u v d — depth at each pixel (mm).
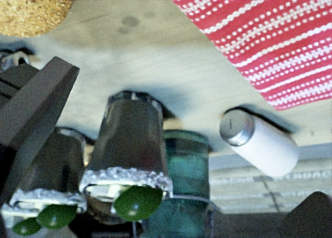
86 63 280
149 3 214
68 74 74
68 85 75
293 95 293
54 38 250
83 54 268
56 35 247
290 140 376
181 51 261
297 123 381
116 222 1397
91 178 276
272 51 240
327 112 353
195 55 265
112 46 257
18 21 182
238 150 348
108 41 252
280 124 385
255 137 336
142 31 240
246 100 333
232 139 329
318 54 242
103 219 1309
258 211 2155
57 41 253
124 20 230
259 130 338
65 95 79
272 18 209
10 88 66
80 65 283
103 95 331
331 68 259
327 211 93
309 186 1488
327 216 92
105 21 231
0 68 250
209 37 224
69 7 195
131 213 275
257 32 222
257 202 1871
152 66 281
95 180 270
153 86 312
